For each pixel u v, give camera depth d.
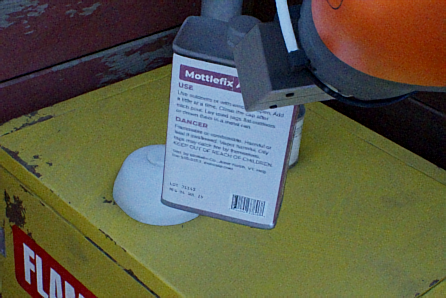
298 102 0.703
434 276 1.043
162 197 0.884
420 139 1.371
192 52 0.772
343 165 1.226
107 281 1.100
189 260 1.035
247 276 1.019
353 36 0.504
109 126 1.266
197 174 0.852
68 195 1.122
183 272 1.016
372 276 1.035
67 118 1.276
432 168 1.237
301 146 1.259
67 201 1.113
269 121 0.796
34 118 1.269
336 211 1.136
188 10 1.490
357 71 0.552
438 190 1.192
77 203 1.110
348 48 0.525
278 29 0.650
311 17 0.576
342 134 1.295
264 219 0.866
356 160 1.239
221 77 0.781
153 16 1.441
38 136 1.231
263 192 0.846
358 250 1.073
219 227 1.091
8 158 1.193
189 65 0.781
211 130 0.817
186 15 1.492
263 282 1.012
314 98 0.699
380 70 0.523
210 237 1.073
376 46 0.493
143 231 1.073
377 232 1.106
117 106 1.314
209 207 0.873
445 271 1.052
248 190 0.848
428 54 0.476
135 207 1.083
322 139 1.279
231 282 1.008
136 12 1.411
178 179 0.861
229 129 0.812
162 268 1.019
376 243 1.087
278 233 1.089
